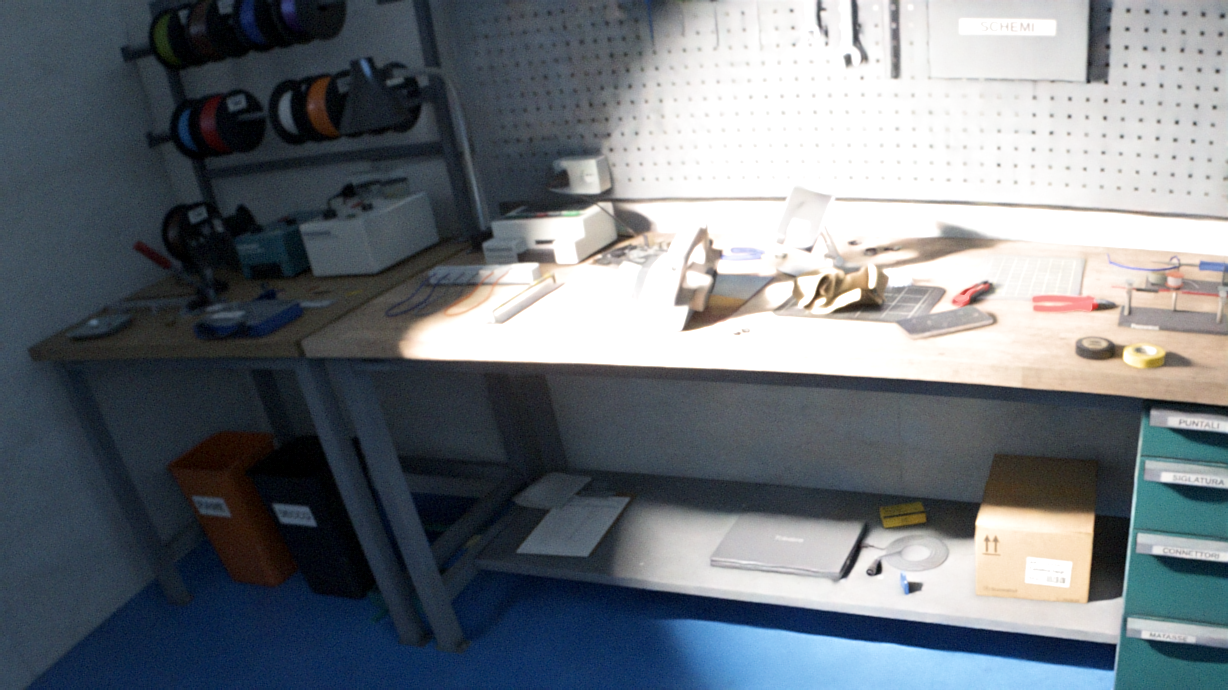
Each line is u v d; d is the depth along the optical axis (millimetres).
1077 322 1761
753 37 1981
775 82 2036
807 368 1678
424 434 2943
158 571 2520
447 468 2898
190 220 2337
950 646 2424
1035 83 1941
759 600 2324
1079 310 1813
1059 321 1765
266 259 2232
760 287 1944
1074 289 1904
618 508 2628
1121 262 2063
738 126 2112
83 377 2165
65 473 2345
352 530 2514
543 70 2097
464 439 2923
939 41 1888
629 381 2678
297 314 1975
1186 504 1737
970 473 2647
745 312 1832
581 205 2219
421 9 2051
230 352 1907
